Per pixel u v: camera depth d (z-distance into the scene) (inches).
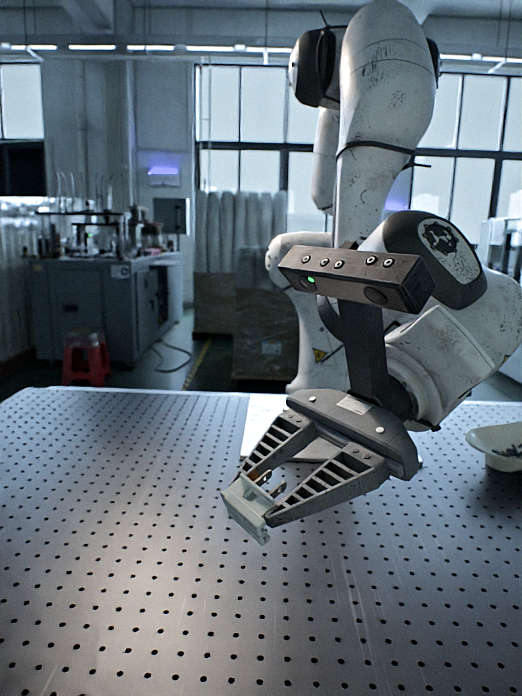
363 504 27.24
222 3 258.41
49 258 157.87
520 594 20.28
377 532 24.62
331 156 30.08
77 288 154.43
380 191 22.22
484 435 33.89
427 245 15.86
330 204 31.43
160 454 32.80
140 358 179.89
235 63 272.72
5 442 33.83
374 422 13.83
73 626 18.05
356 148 21.03
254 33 266.75
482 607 19.53
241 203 198.93
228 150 286.96
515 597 20.10
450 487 29.31
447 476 30.69
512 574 21.54
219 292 207.32
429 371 14.47
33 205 219.82
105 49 256.38
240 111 279.76
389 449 12.82
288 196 293.14
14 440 34.21
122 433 36.05
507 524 25.47
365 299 12.70
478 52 230.28
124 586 20.29
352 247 13.86
